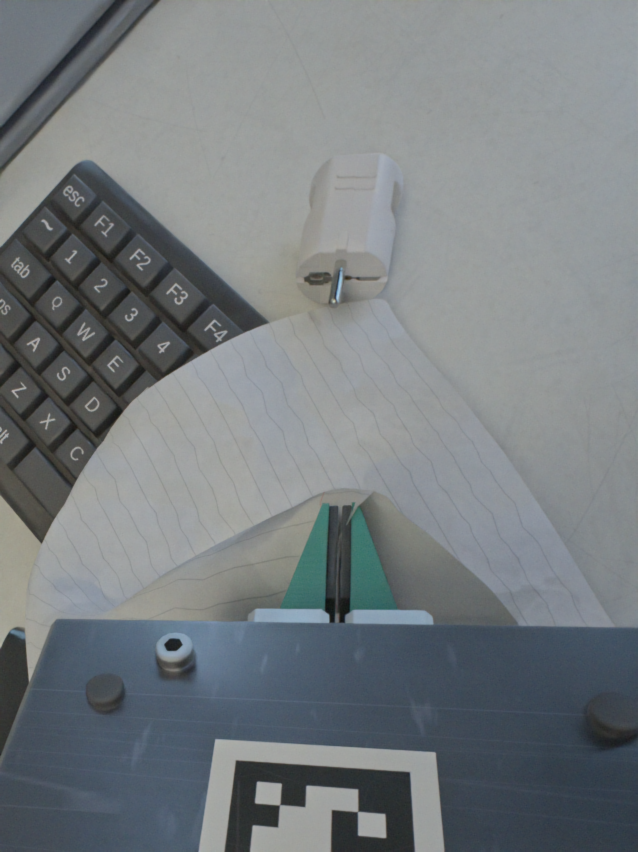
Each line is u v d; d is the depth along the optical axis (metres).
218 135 0.333
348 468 0.271
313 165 0.319
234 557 0.187
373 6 0.321
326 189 0.281
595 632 0.099
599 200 0.285
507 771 0.088
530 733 0.091
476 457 0.261
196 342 0.300
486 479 0.259
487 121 0.301
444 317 0.295
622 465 0.270
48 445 0.313
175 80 0.343
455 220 0.299
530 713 0.093
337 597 0.162
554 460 0.277
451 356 0.292
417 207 0.304
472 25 0.308
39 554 0.270
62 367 0.314
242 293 0.320
